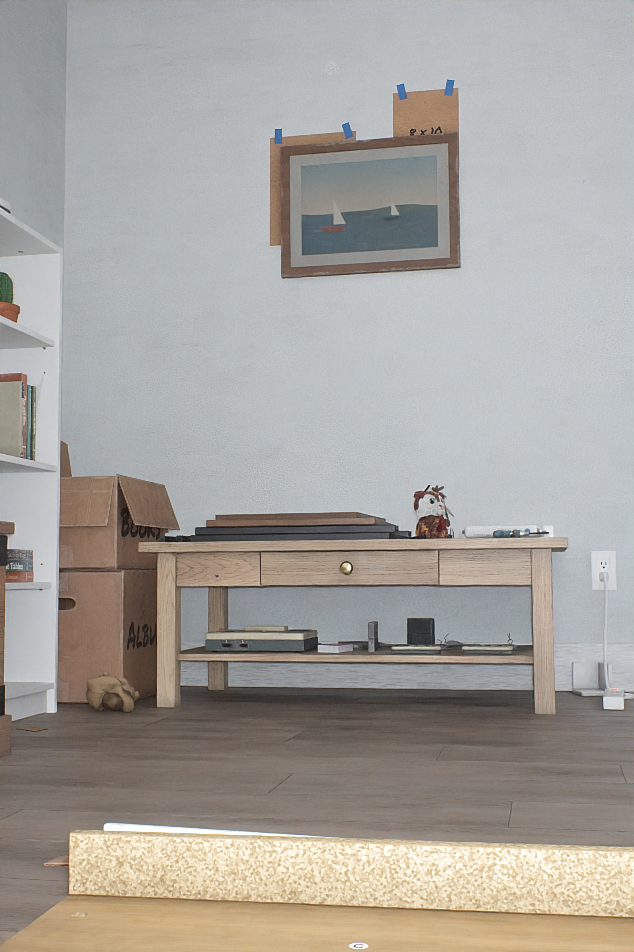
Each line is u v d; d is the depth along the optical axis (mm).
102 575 3067
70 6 3814
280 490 3531
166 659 2967
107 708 2900
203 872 1064
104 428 3665
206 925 986
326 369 3534
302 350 3554
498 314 3440
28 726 2602
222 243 3636
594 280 3391
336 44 3615
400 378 3485
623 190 3396
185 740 2365
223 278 3626
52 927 984
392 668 3403
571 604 3328
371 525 2932
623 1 3443
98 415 3673
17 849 1428
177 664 2983
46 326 2955
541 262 3427
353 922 992
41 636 2887
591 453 3352
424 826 1543
